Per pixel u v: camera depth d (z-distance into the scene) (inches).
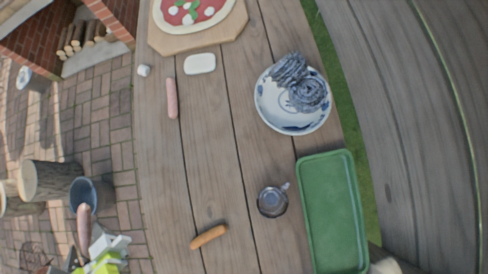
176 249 16.37
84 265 45.35
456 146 8.43
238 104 18.56
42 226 48.20
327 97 15.90
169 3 19.86
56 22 51.36
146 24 20.43
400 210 14.37
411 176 12.76
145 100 18.75
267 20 20.18
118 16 43.71
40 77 51.76
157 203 17.08
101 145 53.06
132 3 51.50
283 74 13.63
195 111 18.49
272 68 14.79
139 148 17.94
